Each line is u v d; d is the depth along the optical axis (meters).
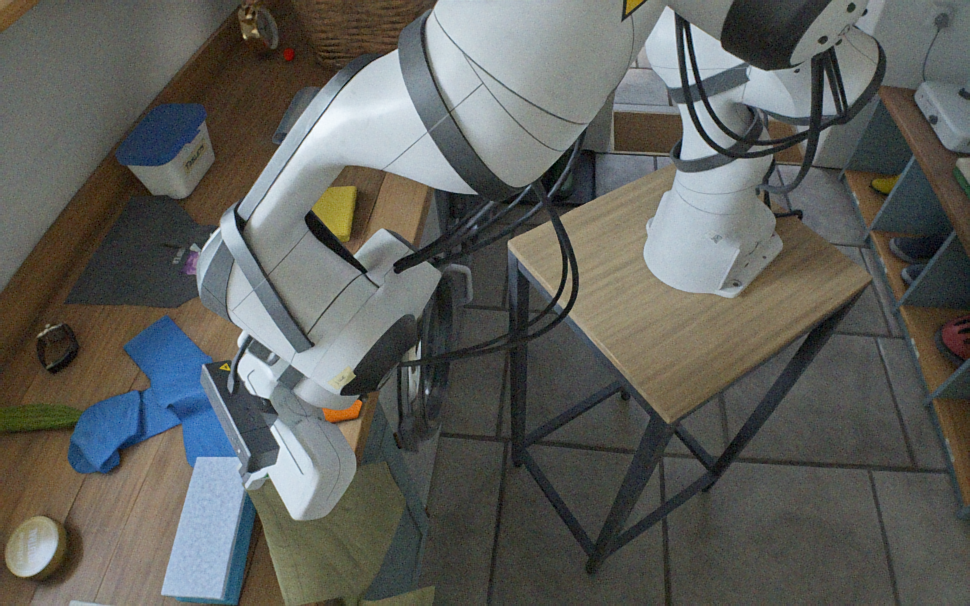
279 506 0.615
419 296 0.506
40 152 0.859
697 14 0.309
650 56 0.616
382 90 0.310
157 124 0.986
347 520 0.668
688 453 1.620
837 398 1.701
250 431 0.499
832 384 1.732
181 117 0.994
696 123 0.461
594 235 0.890
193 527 0.602
